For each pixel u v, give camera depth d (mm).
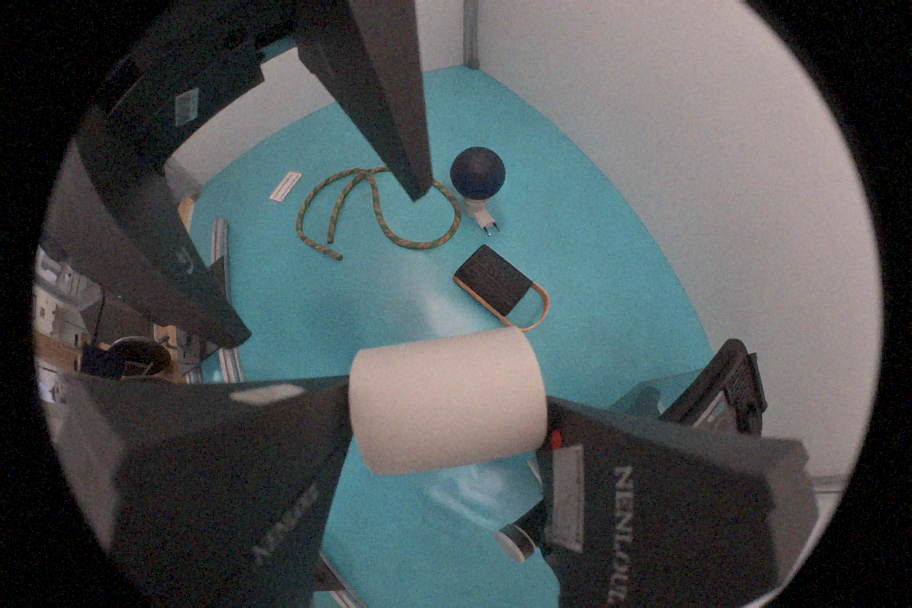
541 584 268
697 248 330
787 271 159
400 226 426
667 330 377
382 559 286
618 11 158
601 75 302
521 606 253
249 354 370
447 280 400
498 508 313
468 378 75
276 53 51
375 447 70
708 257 313
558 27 282
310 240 411
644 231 429
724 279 293
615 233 425
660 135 284
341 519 304
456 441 72
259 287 401
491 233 421
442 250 413
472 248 414
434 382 75
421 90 52
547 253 412
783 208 132
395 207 437
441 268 405
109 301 667
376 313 387
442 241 407
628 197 435
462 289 396
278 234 430
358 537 296
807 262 115
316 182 461
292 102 476
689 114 208
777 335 200
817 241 86
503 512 311
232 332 56
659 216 384
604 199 446
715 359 174
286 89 428
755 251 212
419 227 425
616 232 426
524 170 460
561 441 69
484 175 311
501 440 74
